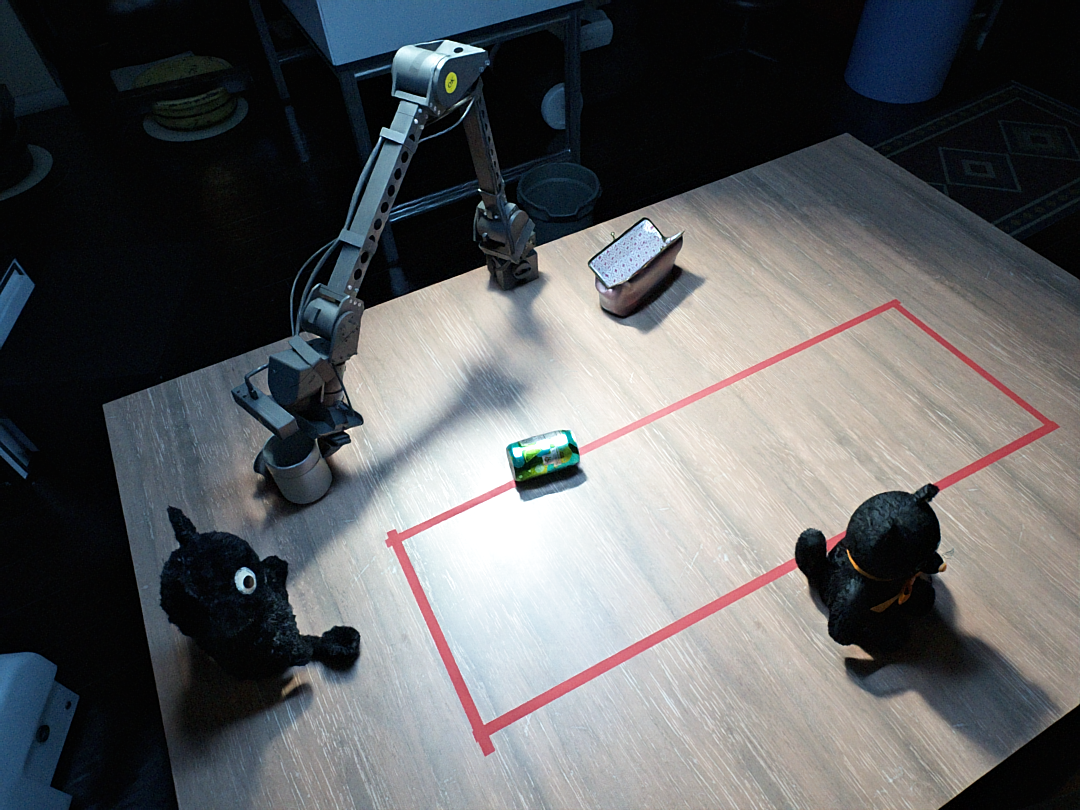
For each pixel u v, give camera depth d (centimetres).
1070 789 112.7
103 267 219.0
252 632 95.8
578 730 98.6
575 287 155.9
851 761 95.5
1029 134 327.6
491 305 152.9
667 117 346.6
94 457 214.5
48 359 194.9
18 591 198.3
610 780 94.7
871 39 338.1
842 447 127.4
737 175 180.8
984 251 159.8
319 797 94.3
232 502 123.3
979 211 293.3
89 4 380.6
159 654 106.9
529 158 327.3
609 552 115.5
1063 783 114.0
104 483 220.1
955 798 161.0
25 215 308.3
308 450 123.3
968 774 94.2
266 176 323.1
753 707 100.0
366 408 135.8
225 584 88.9
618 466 126.0
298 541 118.2
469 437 130.8
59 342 199.0
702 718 99.2
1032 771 164.1
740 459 126.3
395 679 103.6
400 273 278.9
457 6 227.0
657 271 145.9
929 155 319.5
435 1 222.7
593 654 105.1
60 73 388.6
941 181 307.0
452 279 158.6
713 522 118.5
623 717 99.5
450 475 125.7
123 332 200.9
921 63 333.7
